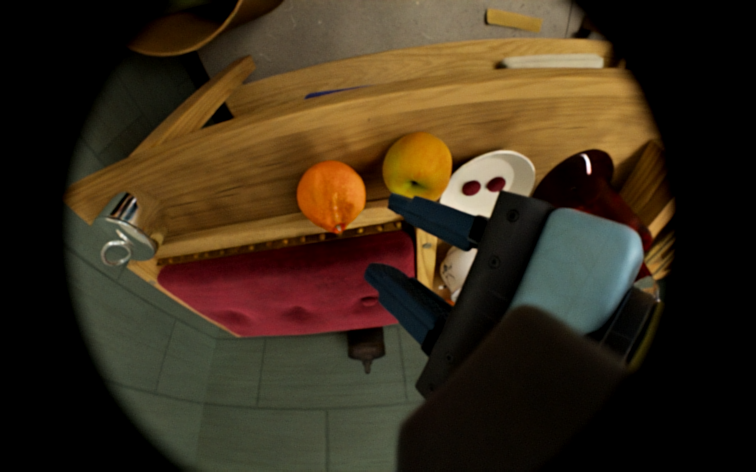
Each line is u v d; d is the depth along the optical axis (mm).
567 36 762
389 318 470
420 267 365
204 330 697
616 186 325
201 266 341
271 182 293
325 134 251
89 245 393
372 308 436
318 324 460
